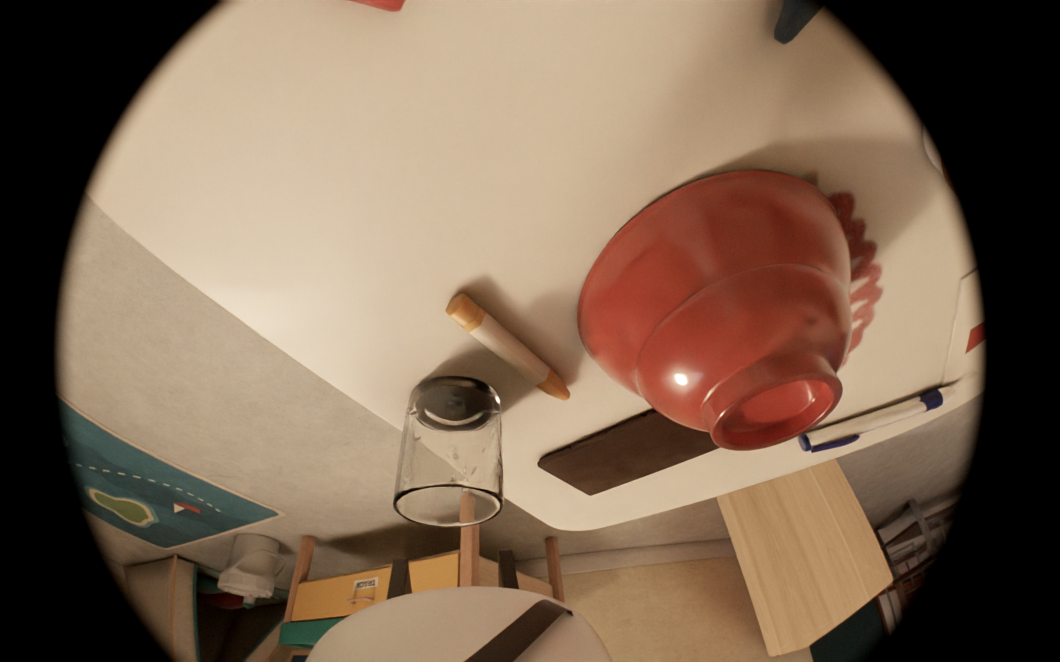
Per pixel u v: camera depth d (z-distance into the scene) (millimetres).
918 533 2417
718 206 129
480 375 207
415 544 1948
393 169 128
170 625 1970
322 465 1321
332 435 1189
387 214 139
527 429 248
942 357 224
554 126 121
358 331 179
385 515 1658
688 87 114
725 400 129
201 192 126
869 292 179
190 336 862
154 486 1407
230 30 92
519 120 120
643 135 125
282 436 1181
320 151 121
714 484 331
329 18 95
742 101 117
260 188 128
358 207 137
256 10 90
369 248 149
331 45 100
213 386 994
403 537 1866
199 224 135
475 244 151
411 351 191
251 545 1757
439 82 110
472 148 125
